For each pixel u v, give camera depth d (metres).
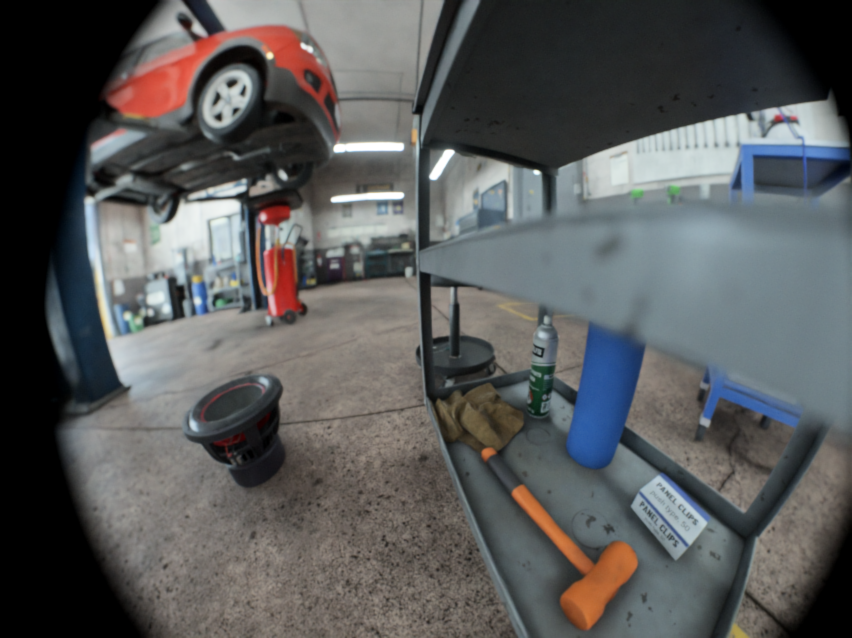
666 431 0.586
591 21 0.107
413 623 0.220
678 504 0.218
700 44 0.071
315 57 1.010
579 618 0.139
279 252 1.798
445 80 0.222
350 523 0.381
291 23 1.297
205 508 0.265
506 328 1.802
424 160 0.464
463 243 0.211
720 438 0.470
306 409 0.748
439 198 7.997
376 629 0.200
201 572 0.148
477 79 0.226
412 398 0.885
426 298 0.557
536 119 0.315
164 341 1.354
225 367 0.981
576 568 0.214
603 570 0.174
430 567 0.318
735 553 0.125
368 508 0.426
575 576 0.203
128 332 1.605
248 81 0.735
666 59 0.111
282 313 1.942
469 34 0.146
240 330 1.792
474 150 0.456
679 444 0.515
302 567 0.260
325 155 2.013
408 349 1.383
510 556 0.247
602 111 0.249
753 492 0.254
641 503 0.260
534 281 0.114
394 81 3.279
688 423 0.590
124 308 1.493
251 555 0.235
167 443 0.357
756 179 0.328
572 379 1.007
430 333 0.583
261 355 1.204
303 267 5.521
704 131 0.800
